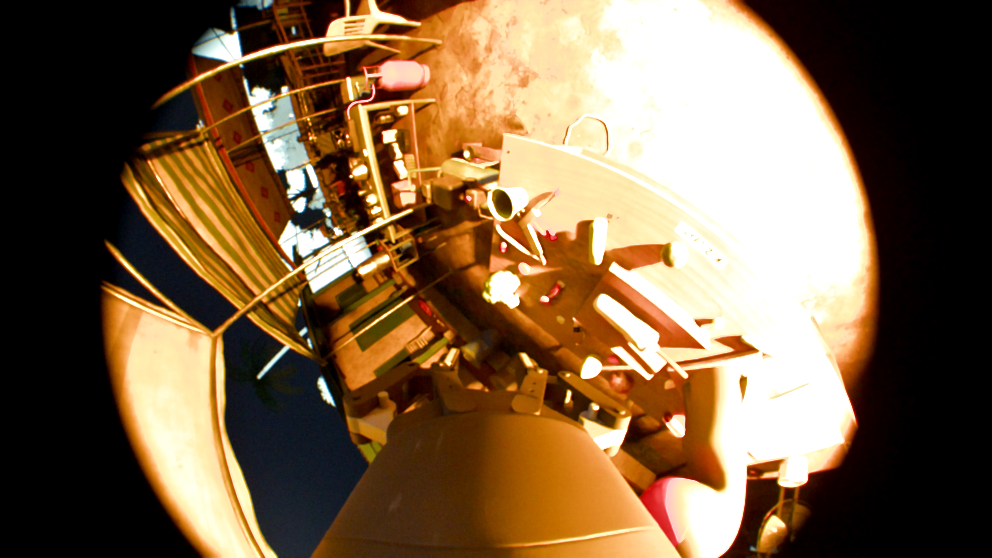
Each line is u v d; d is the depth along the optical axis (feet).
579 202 1.340
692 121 1.321
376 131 7.464
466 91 3.449
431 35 2.530
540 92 2.576
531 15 1.404
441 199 3.309
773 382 0.550
